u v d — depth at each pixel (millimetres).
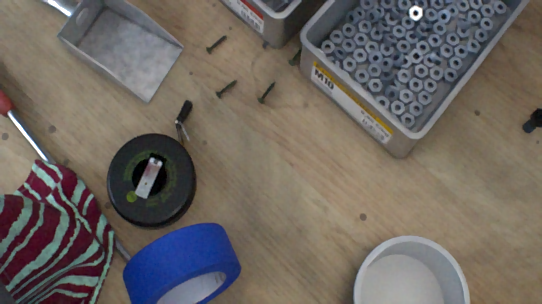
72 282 644
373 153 708
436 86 723
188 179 671
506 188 696
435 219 684
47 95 729
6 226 529
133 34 752
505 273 666
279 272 665
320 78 699
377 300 654
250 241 676
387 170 702
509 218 685
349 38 745
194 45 750
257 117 721
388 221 683
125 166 675
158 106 725
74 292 639
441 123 720
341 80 660
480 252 673
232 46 750
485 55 654
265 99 728
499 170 702
